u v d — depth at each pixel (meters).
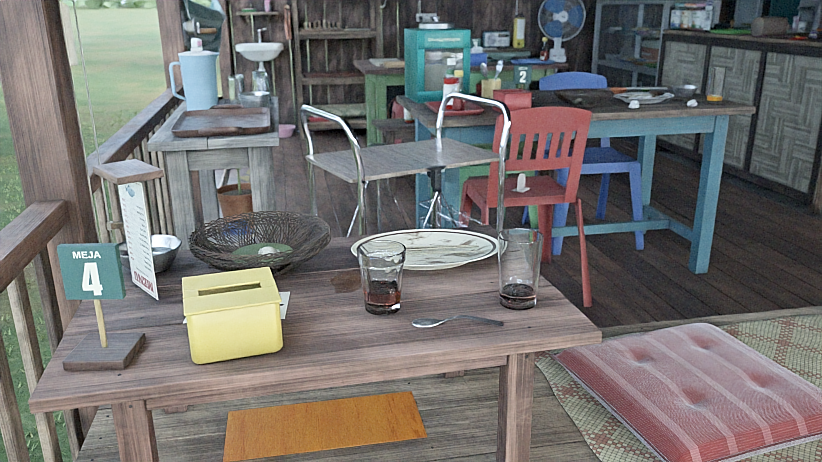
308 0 5.995
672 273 3.040
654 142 3.384
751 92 4.218
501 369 1.060
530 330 0.987
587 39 6.568
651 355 1.376
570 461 1.173
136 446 0.932
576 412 1.304
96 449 1.218
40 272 1.280
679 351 1.386
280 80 6.165
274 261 1.102
